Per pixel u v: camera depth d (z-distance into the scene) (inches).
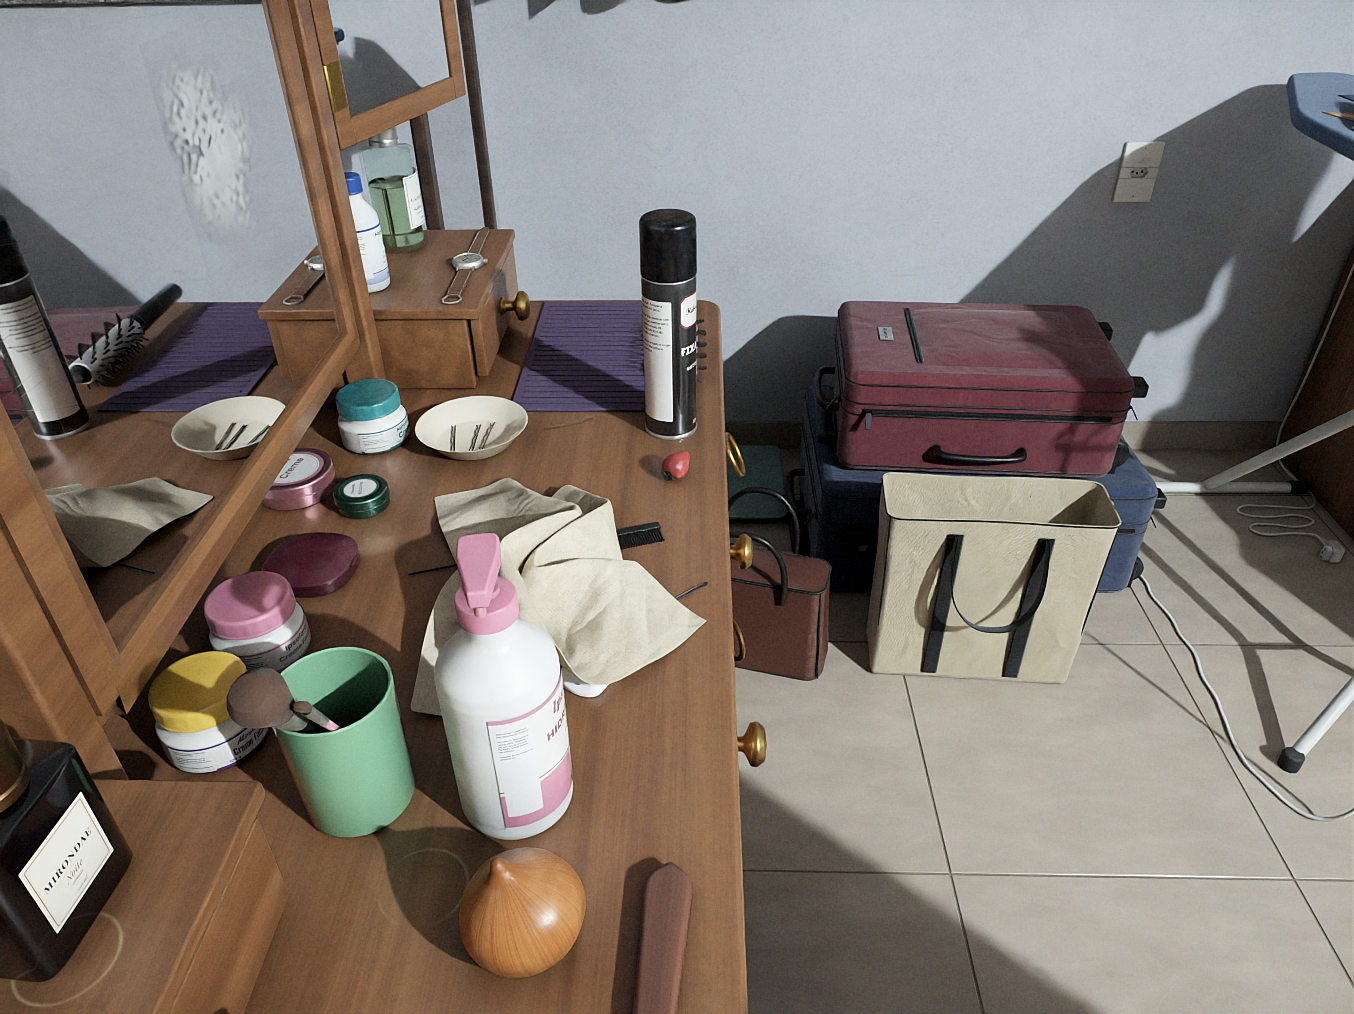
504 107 76.95
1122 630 72.24
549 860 20.41
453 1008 19.91
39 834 16.03
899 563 62.62
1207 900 54.25
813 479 76.87
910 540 61.49
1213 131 76.32
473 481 35.90
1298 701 66.19
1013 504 64.74
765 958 51.96
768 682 68.57
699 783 24.45
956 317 73.75
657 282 34.40
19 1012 16.23
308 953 20.94
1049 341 70.12
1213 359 87.50
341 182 35.69
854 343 71.30
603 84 75.73
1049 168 78.34
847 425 69.82
